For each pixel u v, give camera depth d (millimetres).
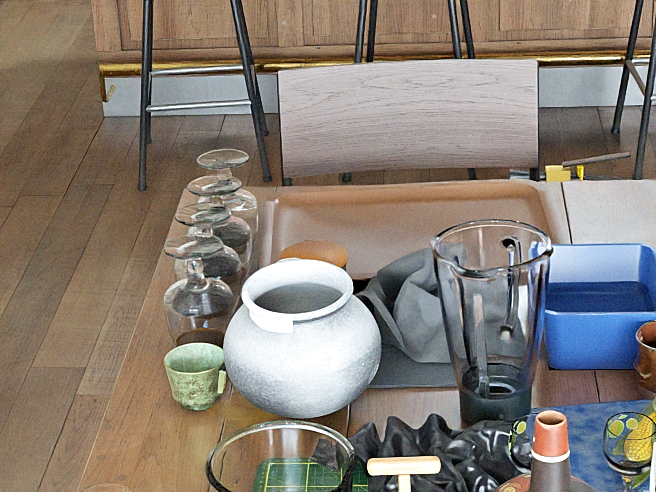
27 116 5204
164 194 4579
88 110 5230
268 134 4955
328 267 2014
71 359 3731
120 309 3947
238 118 5103
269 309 2090
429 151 3035
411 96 3010
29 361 3732
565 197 2600
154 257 4206
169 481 1909
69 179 4710
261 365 1936
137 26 5039
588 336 2070
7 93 5412
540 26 4959
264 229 2494
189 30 5034
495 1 4942
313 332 1934
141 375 2141
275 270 2023
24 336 3844
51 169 4786
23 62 5700
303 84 2993
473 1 4932
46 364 3715
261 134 4581
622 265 2237
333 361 1931
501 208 2564
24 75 5572
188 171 4725
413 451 1907
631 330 2062
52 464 3331
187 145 4912
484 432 1884
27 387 3624
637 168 4497
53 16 6185
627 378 2076
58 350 3773
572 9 4930
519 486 1629
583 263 2240
